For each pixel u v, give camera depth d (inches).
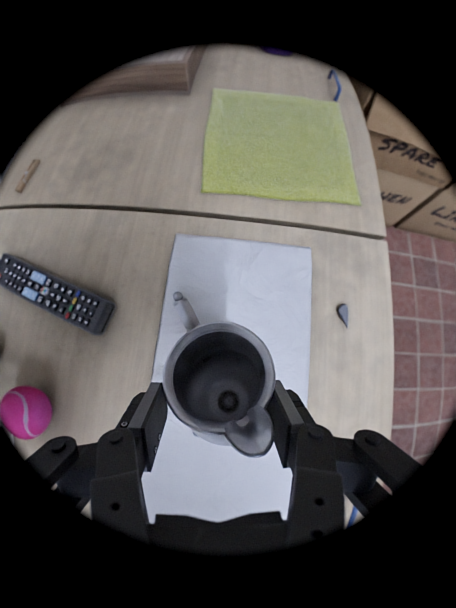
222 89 15.42
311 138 14.48
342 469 2.61
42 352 11.13
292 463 3.05
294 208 13.30
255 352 4.72
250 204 13.28
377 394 11.10
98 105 15.14
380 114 18.42
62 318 10.73
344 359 11.47
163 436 10.24
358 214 13.37
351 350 11.57
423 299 36.90
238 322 11.49
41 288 11.03
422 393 33.36
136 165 13.76
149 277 12.16
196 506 9.55
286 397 3.86
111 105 15.10
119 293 11.93
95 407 10.65
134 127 14.52
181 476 9.85
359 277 12.47
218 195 13.36
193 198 13.28
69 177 13.52
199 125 14.61
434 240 39.66
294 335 11.38
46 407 9.46
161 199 13.22
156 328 11.58
